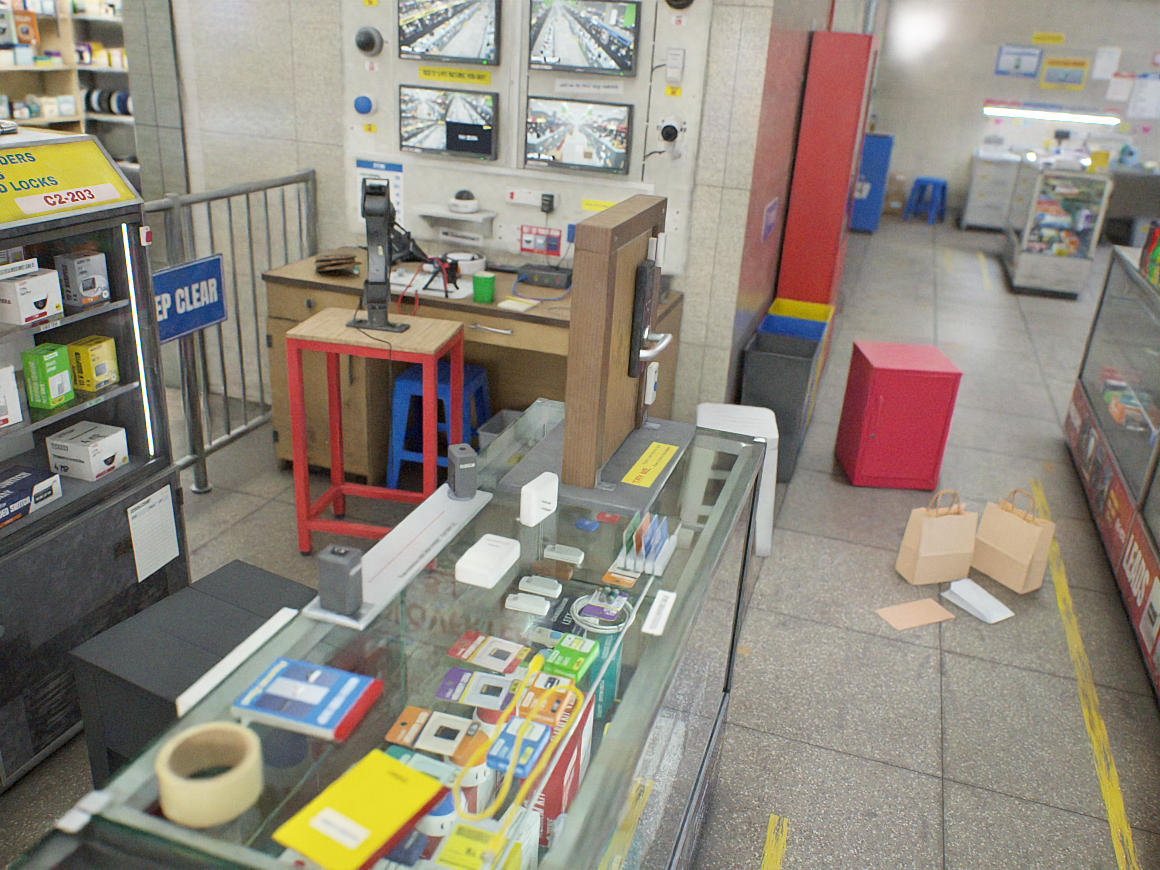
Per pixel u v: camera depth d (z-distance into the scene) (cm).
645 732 113.9
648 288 174.4
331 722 108.8
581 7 335.1
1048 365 584.4
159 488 245.7
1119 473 354.1
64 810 218.8
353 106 382.5
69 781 226.9
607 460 176.2
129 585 241.5
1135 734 267.1
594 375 158.6
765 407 395.6
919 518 332.3
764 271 428.5
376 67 373.7
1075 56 997.8
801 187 455.8
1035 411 506.7
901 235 962.7
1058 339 640.2
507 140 367.1
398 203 391.1
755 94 335.6
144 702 168.7
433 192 384.6
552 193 366.3
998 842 227.3
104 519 229.4
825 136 444.6
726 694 219.1
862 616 313.9
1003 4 1001.6
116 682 170.4
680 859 179.8
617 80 346.9
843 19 575.6
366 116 382.2
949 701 275.6
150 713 169.0
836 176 449.2
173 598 192.4
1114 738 265.0
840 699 273.3
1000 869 219.8
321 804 98.5
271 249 420.0
